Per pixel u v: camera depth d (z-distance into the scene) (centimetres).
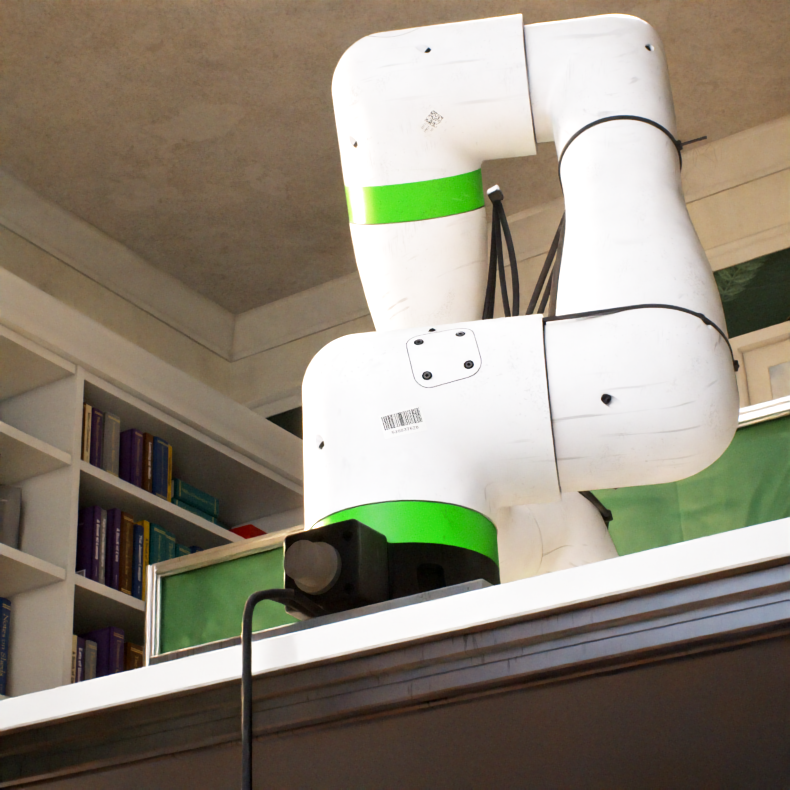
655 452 120.9
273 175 394.9
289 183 398.0
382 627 105.6
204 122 375.8
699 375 120.4
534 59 151.3
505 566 163.5
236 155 387.3
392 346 124.2
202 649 113.6
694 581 97.0
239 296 443.3
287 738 110.8
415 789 137.2
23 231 397.8
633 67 147.3
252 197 402.7
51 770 116.2
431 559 116.5
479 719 120.2
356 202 156.5
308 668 108.7
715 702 118.4
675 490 247.7
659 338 121.4
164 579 290.6
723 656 109.4
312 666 108.3
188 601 286.8
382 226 154.9
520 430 120.4
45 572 330.3
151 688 113.1
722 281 382.5
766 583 94.9
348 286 435.6
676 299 124.5
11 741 119.0
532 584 101.3
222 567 284.7
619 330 122.3
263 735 110.8
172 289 433.7
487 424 120.6
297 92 367.3
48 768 116.4
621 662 99.9
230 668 110.4
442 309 156.4
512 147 154.2
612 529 249.9
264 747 124.7
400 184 153.3
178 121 375.1
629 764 132.6
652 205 133.4
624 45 149.6
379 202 154.4
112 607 348.8
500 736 124.2
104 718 115.5
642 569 98.0
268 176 395.2
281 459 405.8
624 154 139.1
